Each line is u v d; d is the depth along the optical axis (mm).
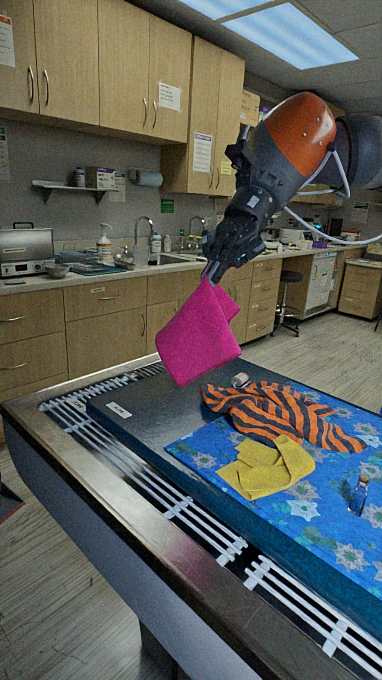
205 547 686
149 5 2396
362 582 455
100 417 781
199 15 2481
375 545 507
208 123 2905
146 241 3183
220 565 504
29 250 2048
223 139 3071
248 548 691
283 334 4210
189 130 2801
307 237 4377
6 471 1932
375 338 4263
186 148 2856
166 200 3235
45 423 788
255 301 3572
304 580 478
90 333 2310
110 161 2755
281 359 3535
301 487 606
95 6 2058
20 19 1822
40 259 2104
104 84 2225
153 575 527
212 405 807
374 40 2687
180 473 629
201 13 2453
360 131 691
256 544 527
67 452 705
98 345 2380
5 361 1968
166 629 537
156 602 539
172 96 2595
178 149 2913
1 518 1647
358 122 696
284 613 584
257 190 610
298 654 406
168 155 2997
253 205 604
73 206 2647
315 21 2459
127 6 2188
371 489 609
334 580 460
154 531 550
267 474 614
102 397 845
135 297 2490
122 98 2333
